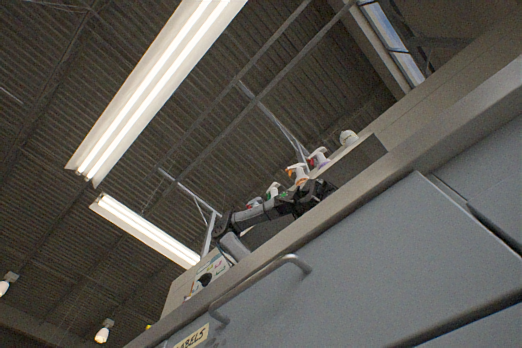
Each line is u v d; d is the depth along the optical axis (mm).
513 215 208
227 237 825
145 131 5673
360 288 265
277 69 5052
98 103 5352
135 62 4895
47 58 4971
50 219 6907
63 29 4698
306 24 4678
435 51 2727
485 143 289
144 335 537
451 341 187
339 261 307
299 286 328
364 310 248
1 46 4838
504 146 271
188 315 458
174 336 475
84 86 5223
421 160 310
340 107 5412
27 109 5433
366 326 237
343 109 5432
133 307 8750
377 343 221
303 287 322
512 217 208
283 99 5335
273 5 4515
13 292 8377
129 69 5027
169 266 7720
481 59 1283
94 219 6856
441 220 248
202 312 459
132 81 2211
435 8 2232
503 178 252
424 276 228
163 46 2101
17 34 4773
